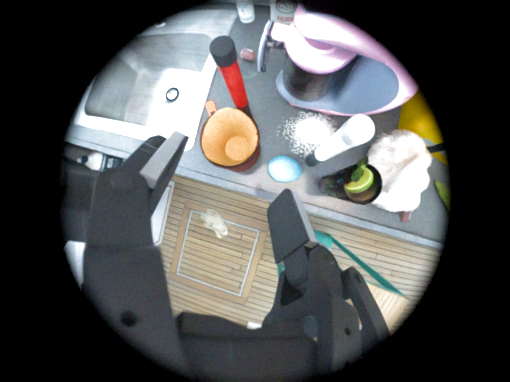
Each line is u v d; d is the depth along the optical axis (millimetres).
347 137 184
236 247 1380
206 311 1431
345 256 1300
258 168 421
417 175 273
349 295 65
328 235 1251
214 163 332
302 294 72
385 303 457
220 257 1396
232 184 414
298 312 51
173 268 1442
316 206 397
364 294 63
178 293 1449
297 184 414
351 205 403
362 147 395
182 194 1405
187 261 1426
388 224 396
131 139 451
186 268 1430
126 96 627
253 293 1383
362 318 57
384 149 321
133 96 647
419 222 387
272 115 413
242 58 406
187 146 432
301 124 407
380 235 1267
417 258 1240
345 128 182
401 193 292
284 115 410
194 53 516
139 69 628
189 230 1412
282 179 371
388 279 1272
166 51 525
